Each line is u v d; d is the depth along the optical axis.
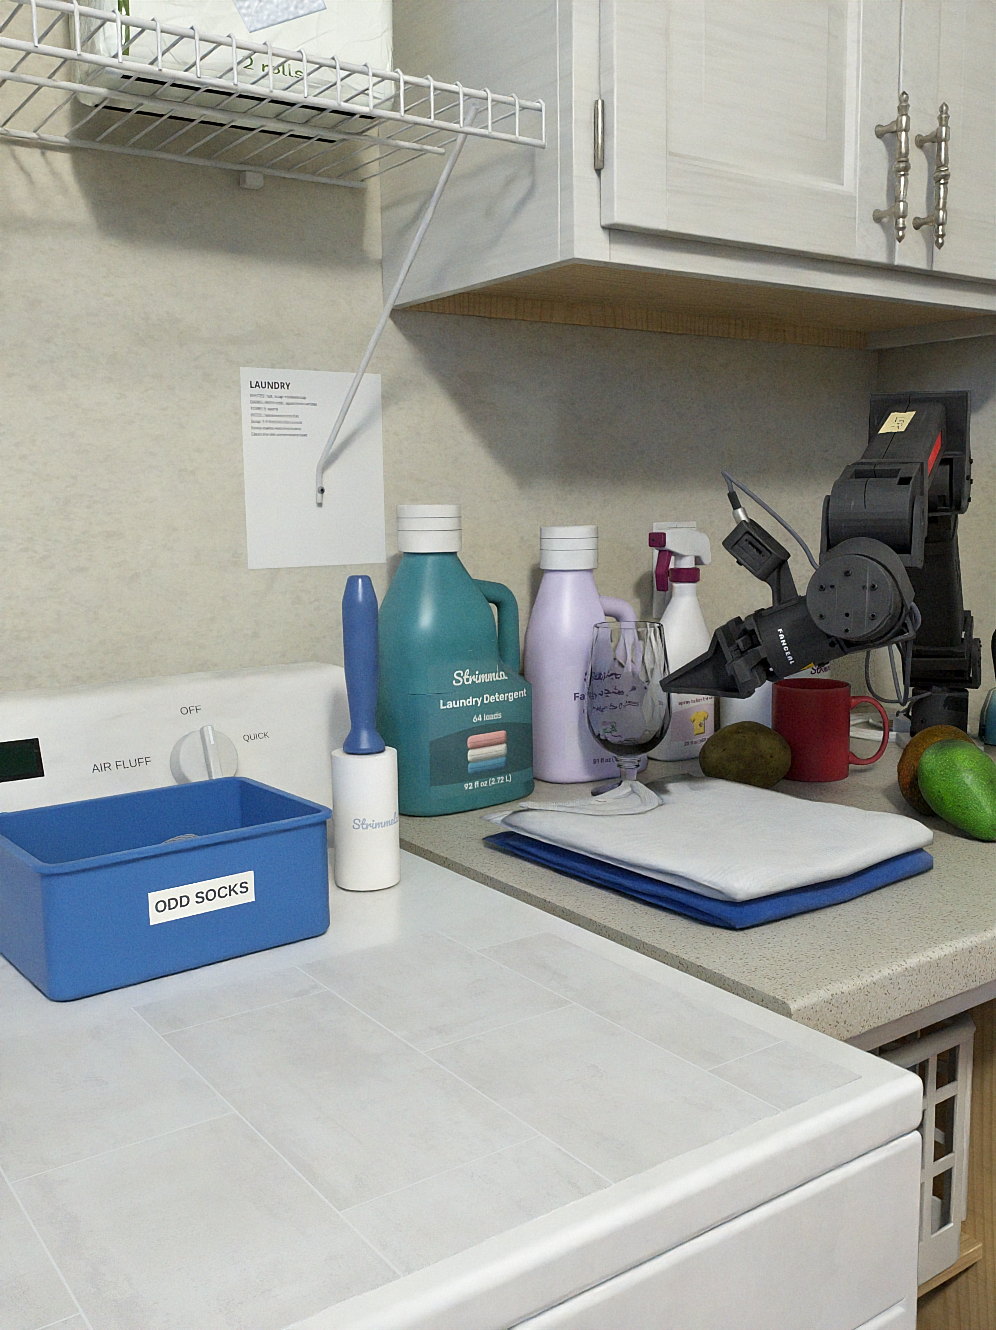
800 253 1.113
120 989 0.738
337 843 0.918
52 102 1.032
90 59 0.762
